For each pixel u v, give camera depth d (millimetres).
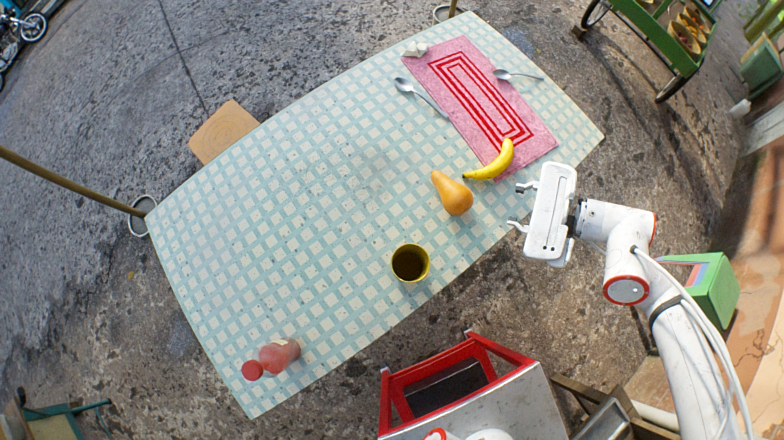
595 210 456
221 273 623
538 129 721
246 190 678
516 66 786
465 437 542
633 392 1042
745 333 634
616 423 708
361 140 712
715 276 784
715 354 737
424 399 895
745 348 584
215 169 694
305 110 738
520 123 725
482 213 663
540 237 510
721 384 164
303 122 728
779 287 557
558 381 1095
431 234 650
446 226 655
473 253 638
